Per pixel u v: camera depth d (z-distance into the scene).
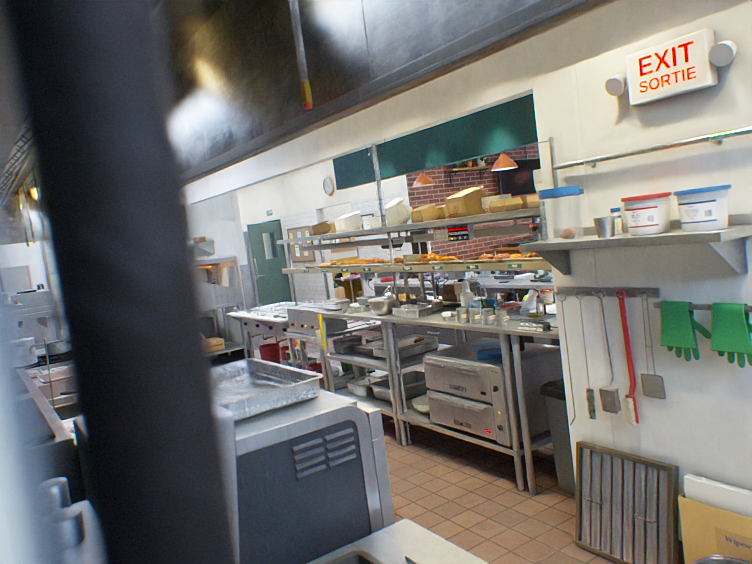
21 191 7.225
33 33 0.135
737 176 2.302
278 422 1.613
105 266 0.138
